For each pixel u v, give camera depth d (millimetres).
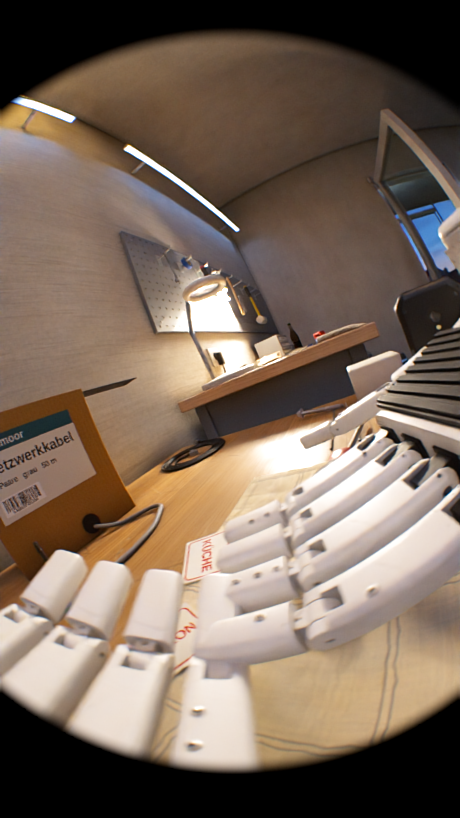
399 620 57
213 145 1208
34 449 229
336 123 1054
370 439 98
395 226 1521
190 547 180
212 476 343
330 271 1914
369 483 70
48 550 195
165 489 362
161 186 1155
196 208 1570
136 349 656
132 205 825
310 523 73
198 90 636
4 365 321
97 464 302
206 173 1528
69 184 510
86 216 575
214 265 1427
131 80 414
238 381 618
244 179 1748
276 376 613
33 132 313
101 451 315
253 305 1648
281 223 1947
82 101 419
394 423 81
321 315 2064
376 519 53
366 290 1830
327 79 556
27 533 182
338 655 55
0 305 321
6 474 187
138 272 755
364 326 462
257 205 1972
